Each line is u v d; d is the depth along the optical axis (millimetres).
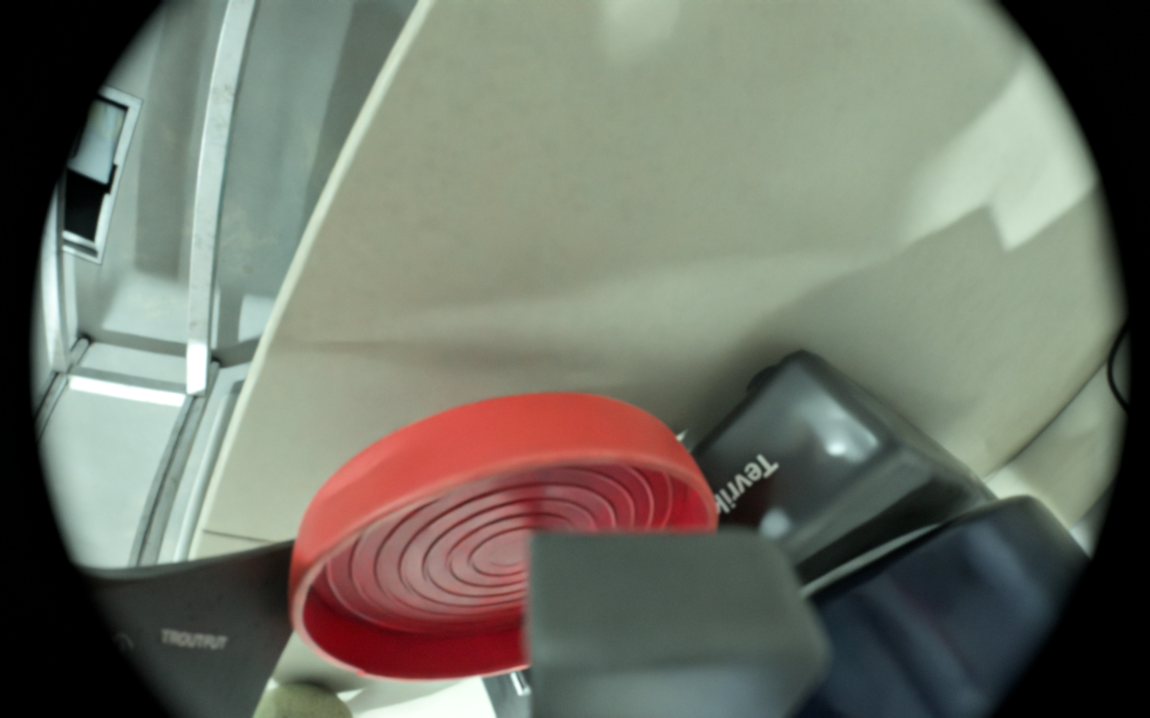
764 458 171
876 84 133
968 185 171
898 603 149
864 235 170
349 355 136
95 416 992
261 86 746
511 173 118
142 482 1150
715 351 184
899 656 138
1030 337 275
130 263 835
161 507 707
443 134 108
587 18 101
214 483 150
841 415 155
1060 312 271
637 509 147
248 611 102
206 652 87
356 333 132
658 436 117
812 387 164
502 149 114
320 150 842
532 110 111
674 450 118
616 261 144
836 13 116
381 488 94
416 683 302
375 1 726
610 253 142
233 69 614
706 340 179
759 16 111
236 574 99
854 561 197
